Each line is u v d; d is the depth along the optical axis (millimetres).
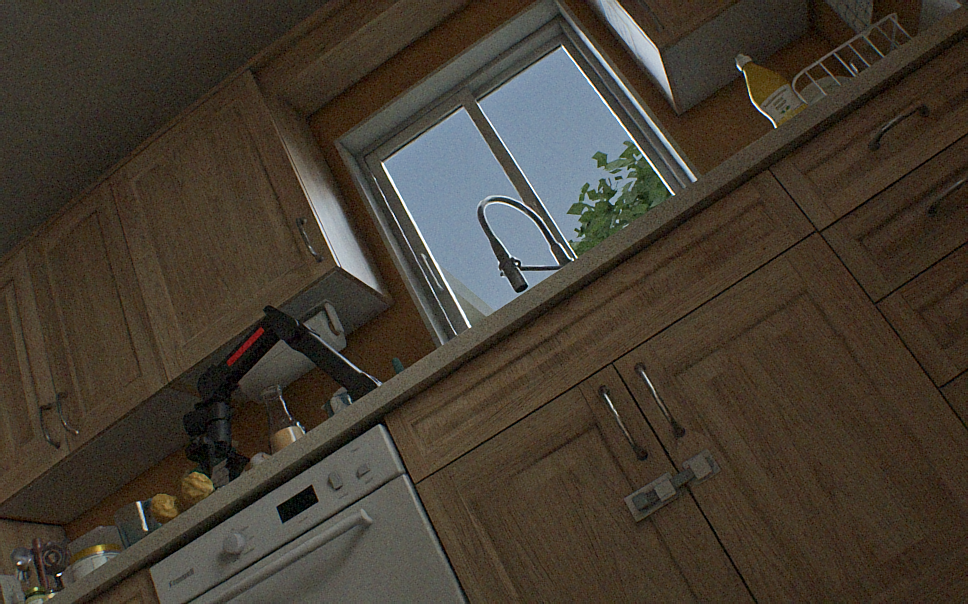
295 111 2611
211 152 2344
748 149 1440
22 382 2342
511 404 1485
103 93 2525
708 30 1955
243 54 2672
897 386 1262
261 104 2331
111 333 2267
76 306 2353
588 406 1434
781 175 1439
